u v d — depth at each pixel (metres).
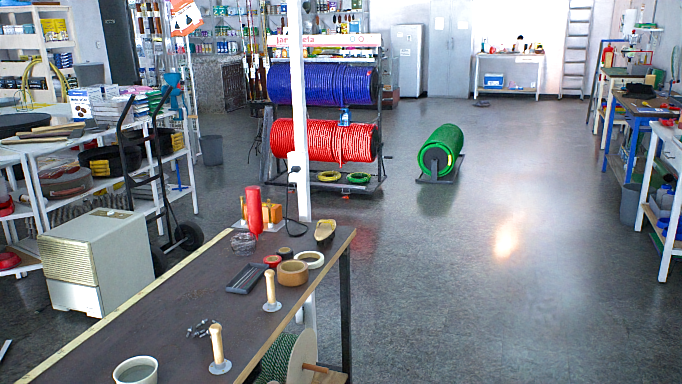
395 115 8.630
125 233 3.034
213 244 1.892
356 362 2.565
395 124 7.942
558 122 7.762
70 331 2.888
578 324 2.821
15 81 6.867
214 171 5.796
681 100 4.302
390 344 2.697
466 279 3.324
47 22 6.611
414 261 3.583
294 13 1.871
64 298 2.968
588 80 9.574
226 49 11.448
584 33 9.350
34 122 3.765
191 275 1.674
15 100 4.602
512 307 2.999
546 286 3.214
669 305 2.974
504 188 4.984
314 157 4.894
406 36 9.817
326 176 5.184
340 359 2.591
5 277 3.521
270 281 1.442
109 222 3.037
